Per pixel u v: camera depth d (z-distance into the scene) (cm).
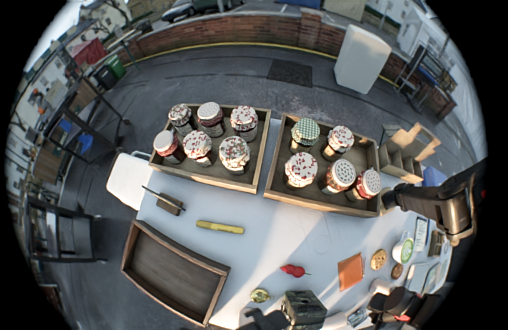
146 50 251.3
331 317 21.5
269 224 37.9
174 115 41.4
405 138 30.1
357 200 33.8
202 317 25.5
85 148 162.8
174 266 33.6
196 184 44.1
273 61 187.7
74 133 84.3
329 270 30.4
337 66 152.5
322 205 32.7
